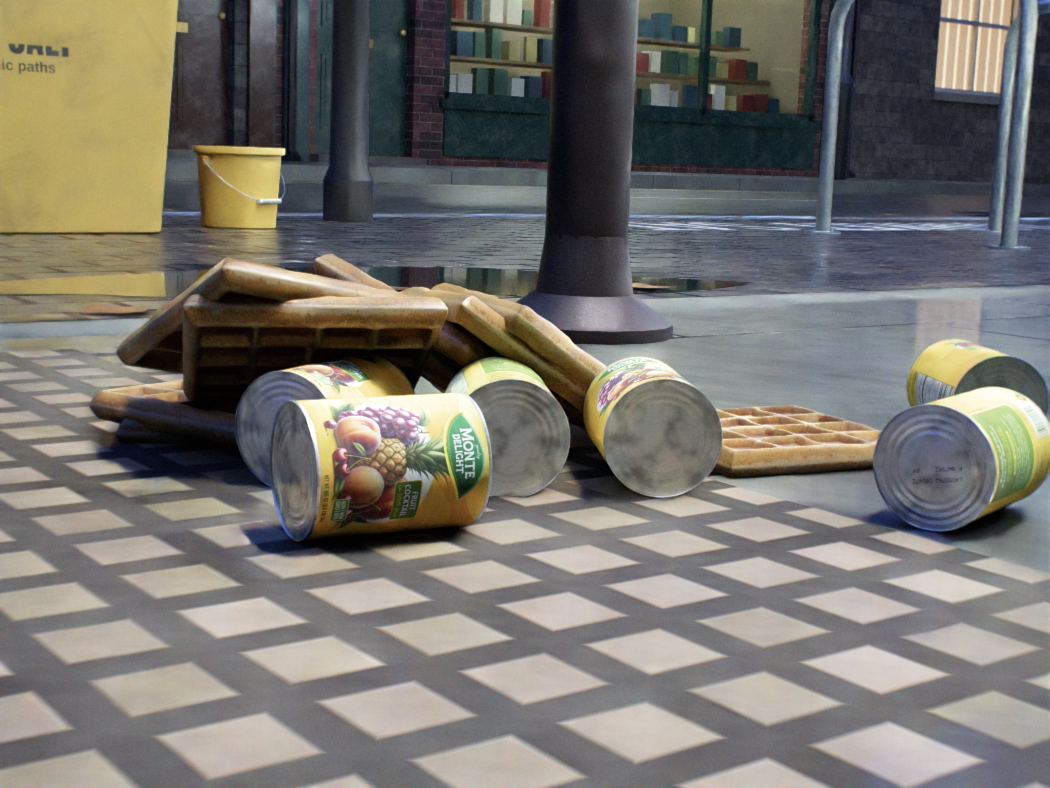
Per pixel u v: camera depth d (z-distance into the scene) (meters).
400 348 0.992
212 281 0.920
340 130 4.323
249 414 0.933
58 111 3.269
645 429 0.933
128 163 3.388
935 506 0.880
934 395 1.158
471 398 0.834
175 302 0.961
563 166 1.746
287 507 0.813
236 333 0.963
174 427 1.028
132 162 3.393
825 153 4.717
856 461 1.049
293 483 0.802
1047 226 6.090
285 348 0.995
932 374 1.171
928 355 1.201
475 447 0.812
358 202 4.345
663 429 0.934
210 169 3.771
